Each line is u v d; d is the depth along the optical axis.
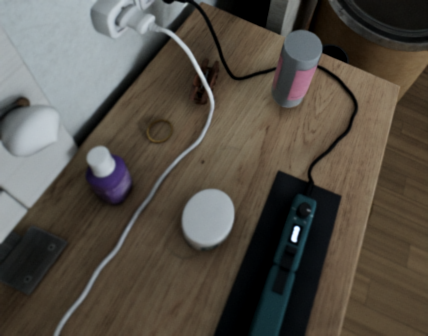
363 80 0.788
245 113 0.686
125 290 0.497
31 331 0.454
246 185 0.610
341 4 1.065
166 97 0.671
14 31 0.410
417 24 1.061
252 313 0.509
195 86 0.665
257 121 0.681
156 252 0.529
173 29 0.800
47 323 0.462
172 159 0.610
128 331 0.473
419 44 1.013
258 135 0.666
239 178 0.614
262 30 0.810
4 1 0.383
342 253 0.580
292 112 0.707
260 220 0.580
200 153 0.625
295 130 0.686
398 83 1.184
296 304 0.525
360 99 0.757
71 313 0.469
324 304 0.535
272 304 0.486
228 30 0.791
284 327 0.507
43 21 0.444
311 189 0.604
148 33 0.702
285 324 0.509
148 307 0.491
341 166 0.664
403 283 1.223
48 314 0.467
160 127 0.637
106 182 0.488
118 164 0.503
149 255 0.525
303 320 0.516
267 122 0.684
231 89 0.709
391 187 1.410
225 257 0.544
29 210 0.527
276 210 0.594
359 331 1.120
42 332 0.456
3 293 0.470
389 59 1.067
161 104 0.662
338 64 0.799
